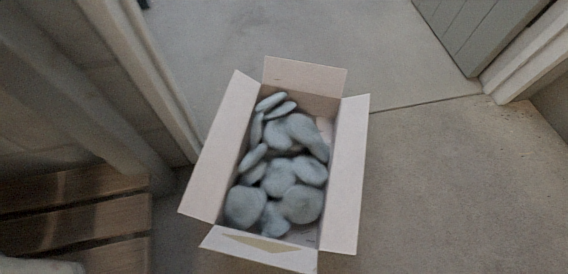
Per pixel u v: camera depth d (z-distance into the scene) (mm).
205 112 856
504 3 752
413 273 636
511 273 637
